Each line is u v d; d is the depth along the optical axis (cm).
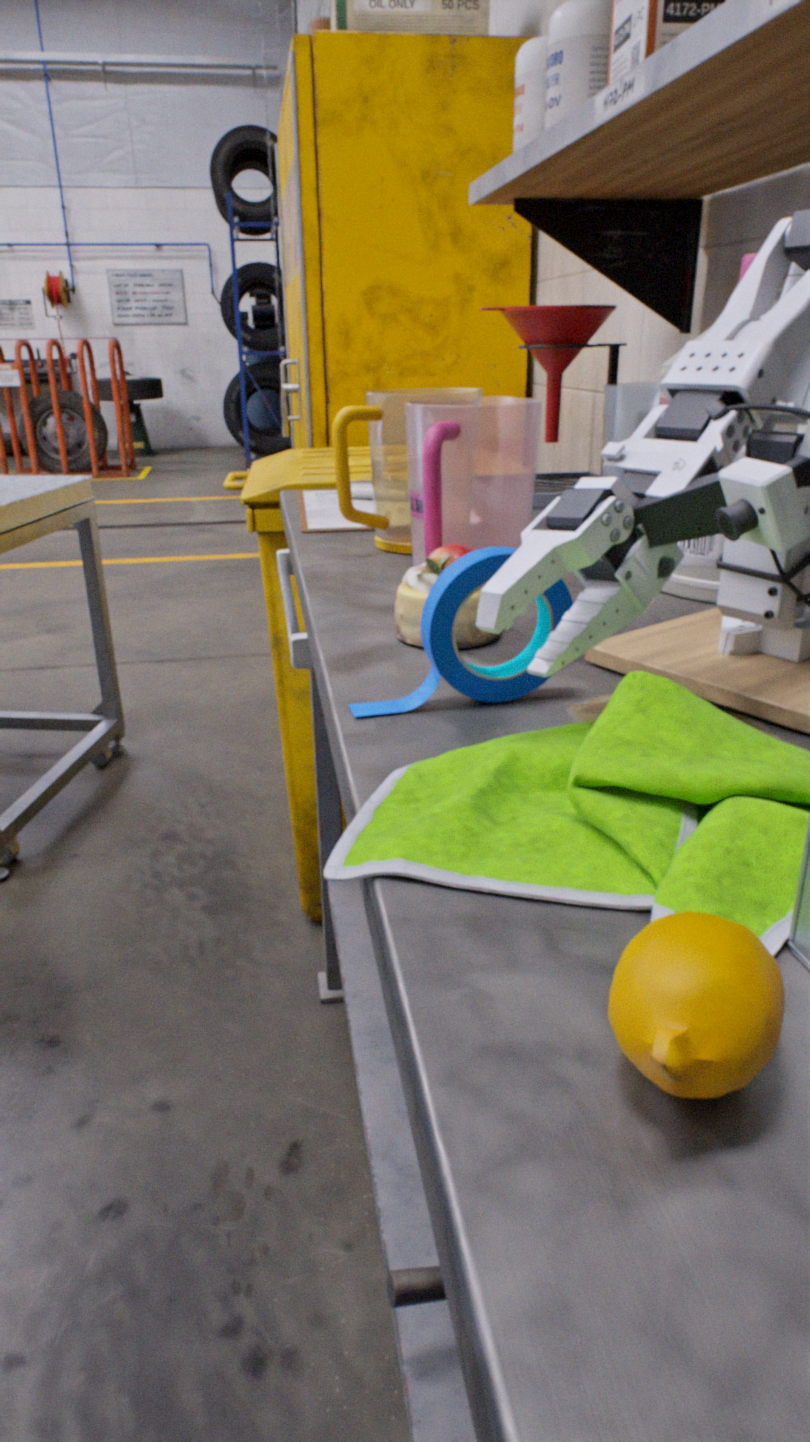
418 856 39.0
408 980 32.5
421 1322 88.0
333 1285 118.3
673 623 67.5
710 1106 27.0
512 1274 22.2
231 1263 121.4
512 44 180.7
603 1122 26.5
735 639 59.9
